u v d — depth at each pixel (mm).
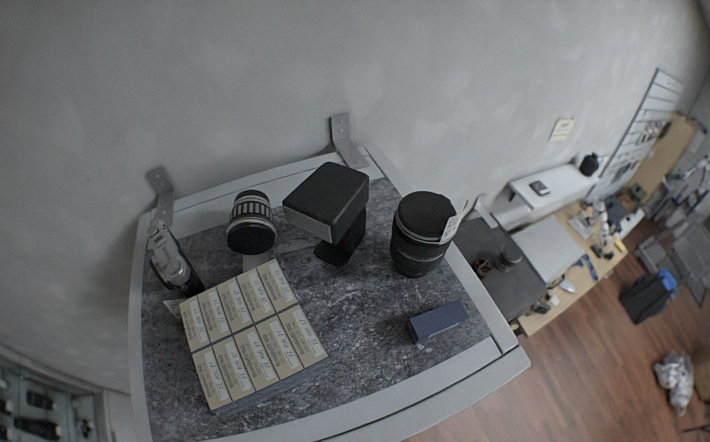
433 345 327
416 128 654
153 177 469
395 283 383
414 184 819
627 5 438
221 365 258
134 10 241
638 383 1383
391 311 358
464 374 301
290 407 281
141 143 414
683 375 1104
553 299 1171
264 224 370
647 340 1602
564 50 571
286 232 441
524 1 427
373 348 327
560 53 578
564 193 977
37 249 417
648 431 1081
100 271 575
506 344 320
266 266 335
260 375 254
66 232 443
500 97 657
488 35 492
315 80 473
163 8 263
